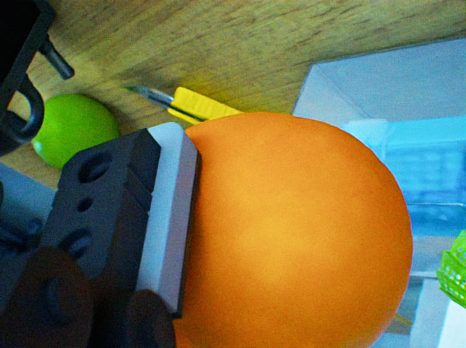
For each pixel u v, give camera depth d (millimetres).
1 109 432
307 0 355
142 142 115
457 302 322
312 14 364
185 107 491
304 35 384
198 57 449
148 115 565
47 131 540
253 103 481
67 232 105
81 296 77
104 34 465
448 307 2827
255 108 487
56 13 460
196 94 494
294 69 421
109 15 439
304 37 386
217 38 419
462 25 329
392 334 3374
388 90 405
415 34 348
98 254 98
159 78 497
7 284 71
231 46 422
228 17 394
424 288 2972
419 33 347
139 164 112
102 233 101
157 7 411
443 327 2799
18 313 70
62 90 581
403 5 331
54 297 73
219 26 406
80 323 78
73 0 437
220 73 458
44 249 76
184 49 446
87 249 105
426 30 342
